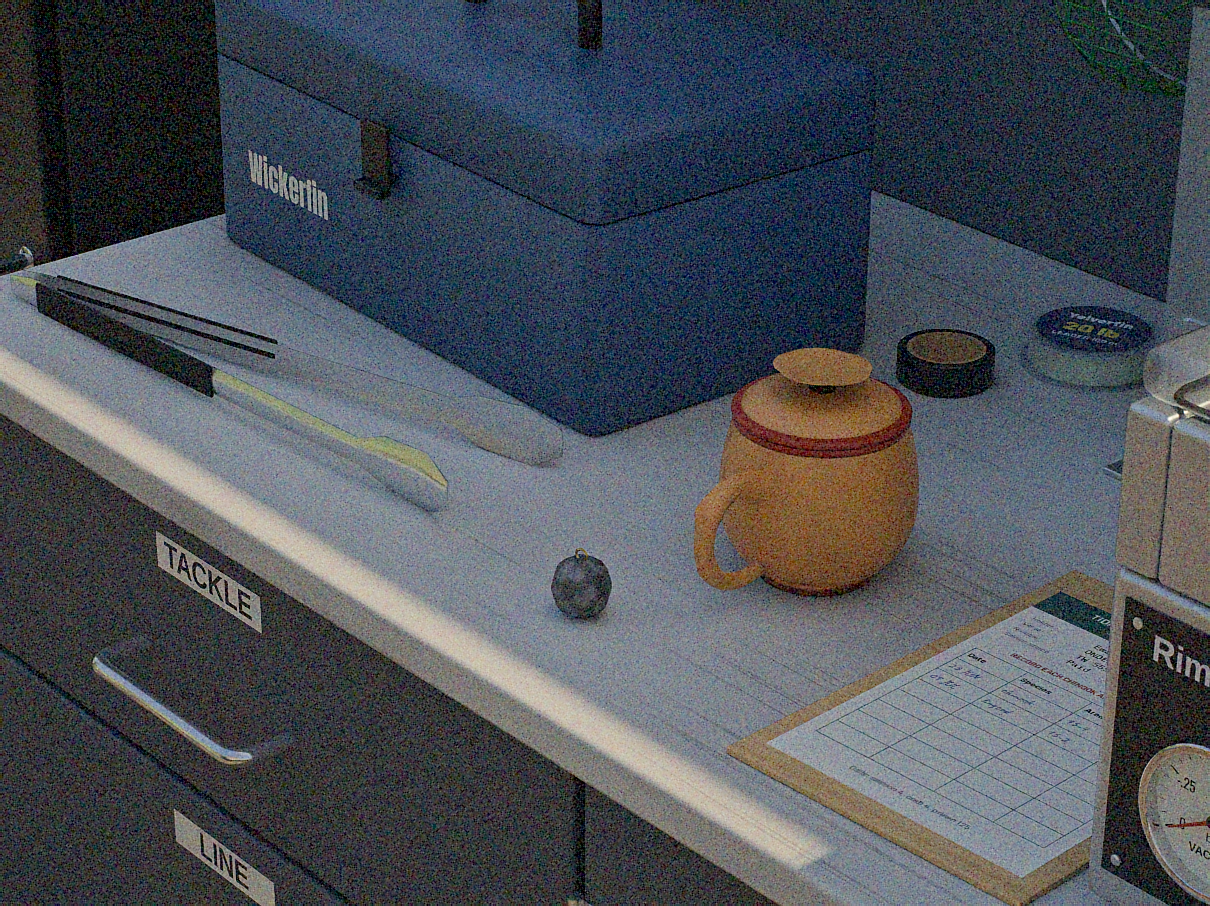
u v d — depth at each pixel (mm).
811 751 1363
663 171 1623
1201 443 1129
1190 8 1762
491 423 1646
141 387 1722
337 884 1626
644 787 1354
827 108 1685
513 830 1476
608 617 1483
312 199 1823
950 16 1911
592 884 1436
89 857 1855
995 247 1922
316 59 1777
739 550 1498
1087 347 1726
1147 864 1213
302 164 1821
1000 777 1344
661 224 1636
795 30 2025
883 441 1460
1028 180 1899
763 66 1707
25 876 1936
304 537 1557
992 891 1267
